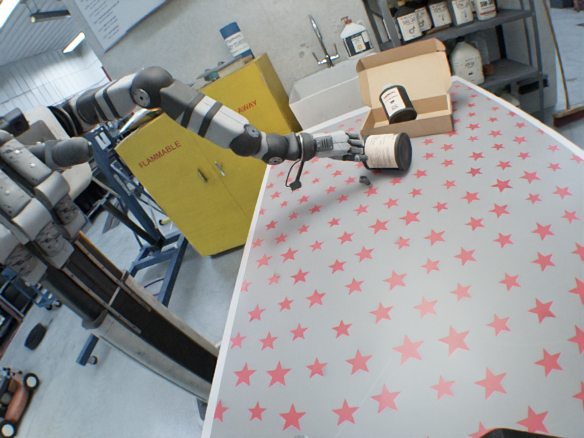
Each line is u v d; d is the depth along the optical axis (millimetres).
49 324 2750
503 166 514
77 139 108
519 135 558
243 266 658
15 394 1703
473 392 268
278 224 721
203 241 2082
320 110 1348
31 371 2125
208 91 1421
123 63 1698
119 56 1665
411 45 766
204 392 901
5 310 3405
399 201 586
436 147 672
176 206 1891
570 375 217
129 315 737
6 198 86
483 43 1417
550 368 236
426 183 589
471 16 1203
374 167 676
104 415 1383
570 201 374
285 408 356
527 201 424
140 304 789
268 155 595
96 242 4204
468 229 449
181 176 1745
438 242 461
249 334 491
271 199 836
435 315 368
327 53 1635
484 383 269
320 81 1693
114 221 4399
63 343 2263
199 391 888
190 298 1960
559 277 305
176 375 820
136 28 1556
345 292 474
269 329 481
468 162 575
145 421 1263
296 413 345
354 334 406
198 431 1127
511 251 377
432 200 543
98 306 657
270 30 1605
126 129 1601
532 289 318
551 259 330
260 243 692
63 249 113
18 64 4514
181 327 914
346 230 592
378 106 885
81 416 1432
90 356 1780
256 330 491
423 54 777
